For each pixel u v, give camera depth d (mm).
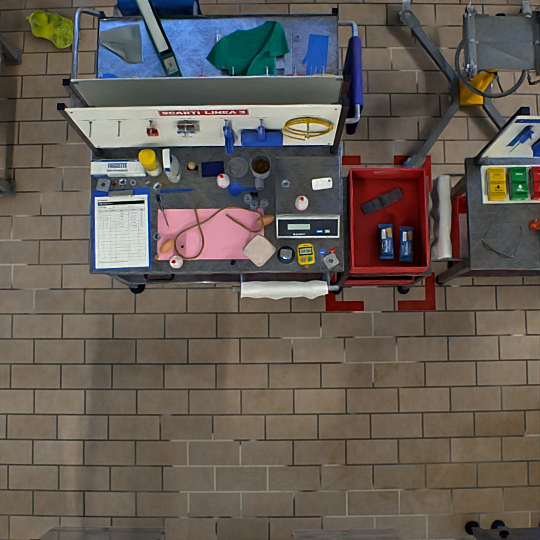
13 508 4017
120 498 4023
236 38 3406
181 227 3271
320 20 3419
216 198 3288
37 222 4191
